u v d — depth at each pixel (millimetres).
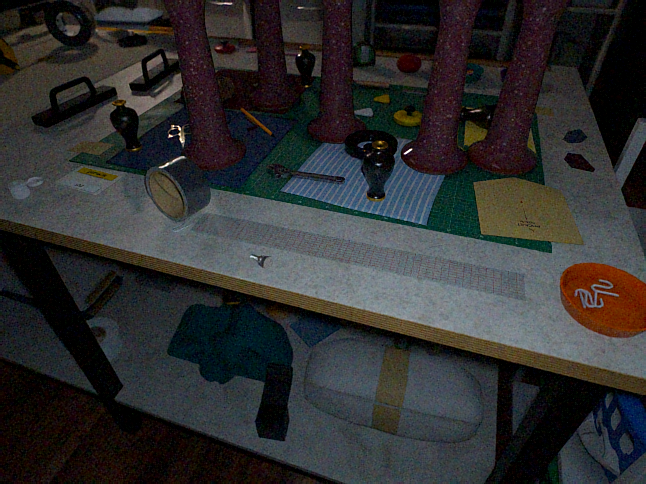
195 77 722
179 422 1149
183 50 697
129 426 1305
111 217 709
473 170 801
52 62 1354
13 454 1308
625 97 2206
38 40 1562
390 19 2421
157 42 1505
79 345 1043
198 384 1237
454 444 1093
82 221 702
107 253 668
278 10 929
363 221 690
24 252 851
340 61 807
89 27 1451
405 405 1008
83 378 1256
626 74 2263
